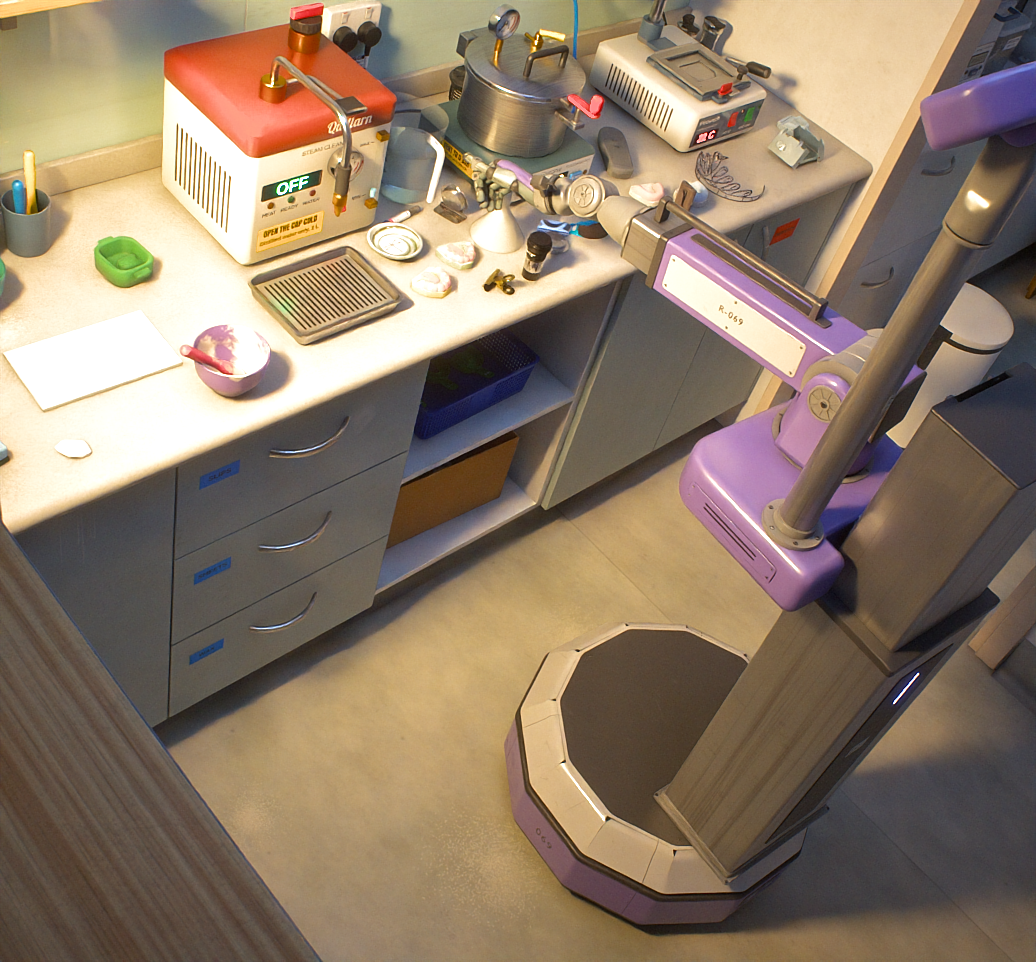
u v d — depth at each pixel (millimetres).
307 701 2509
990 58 3199
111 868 590
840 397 1666
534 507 2820
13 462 1636
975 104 1167
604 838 2203
